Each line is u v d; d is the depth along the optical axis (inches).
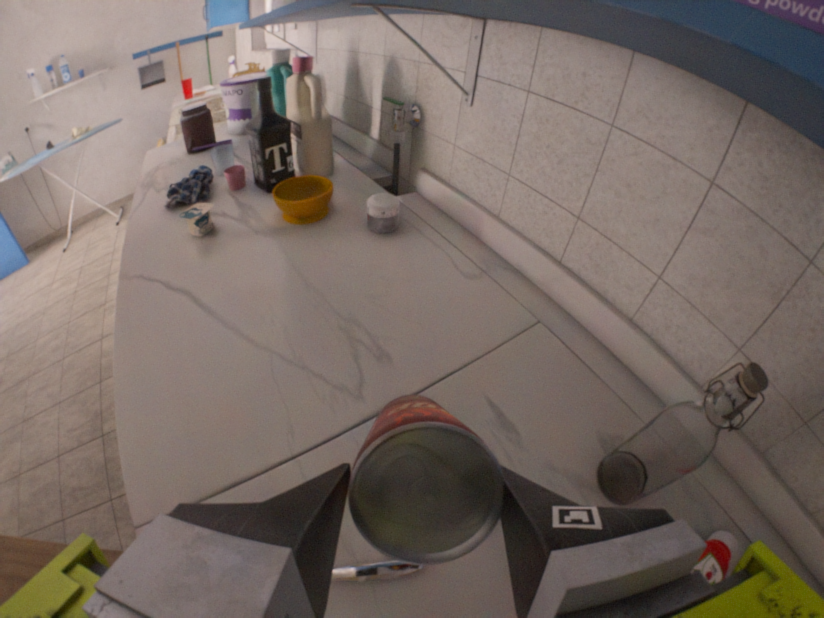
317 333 17.93
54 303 57.29
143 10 53.98
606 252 17.66
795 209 7.98
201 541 2.07
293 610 2.00
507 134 20.01
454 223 26.88
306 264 21.76
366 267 22.06
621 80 12.41
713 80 7.93
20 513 24.27
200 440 12.81
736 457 12.63
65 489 31.01
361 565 10.20
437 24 19.78
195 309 18.06
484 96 20.00
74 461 34.94
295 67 24.15
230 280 20.07
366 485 4.06
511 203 22.35
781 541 9.58
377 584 9.97
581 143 16.08
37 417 37.04
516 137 19.55
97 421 41.45
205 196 26.59
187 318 17.51
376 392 15.87
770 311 10.33
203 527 2.33
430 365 17.27
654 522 2.44
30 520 24.49
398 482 4.10
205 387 14.71
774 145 7.78
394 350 17.70
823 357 8.13
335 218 25.90
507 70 17.53
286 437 13.71
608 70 12.66
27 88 42.07
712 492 12.53
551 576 2.15
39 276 63.08
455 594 9.92
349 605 9.25
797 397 9.56
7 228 54.08
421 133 27.14
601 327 19.00
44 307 55.67
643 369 17.22
